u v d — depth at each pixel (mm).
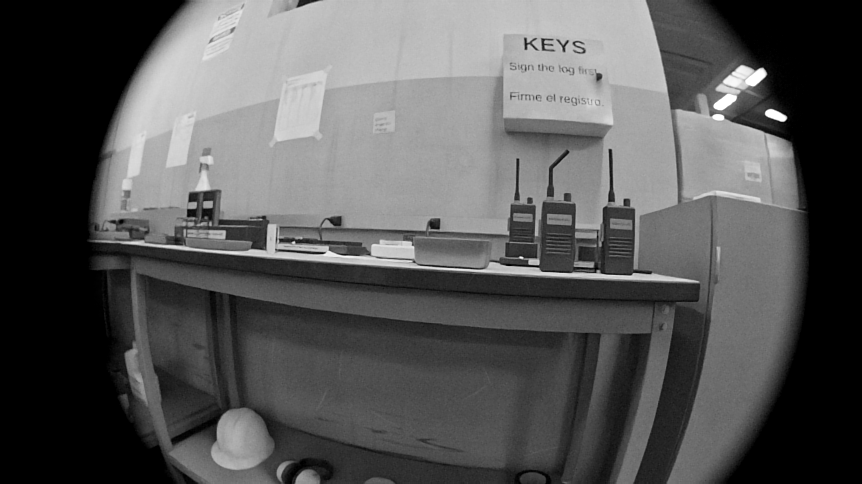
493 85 1040
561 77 888
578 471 980
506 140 1033
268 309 1191
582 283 461
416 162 1085
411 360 1086
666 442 525
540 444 1007
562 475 915
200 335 1276
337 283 562
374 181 1110
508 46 916
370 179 1113
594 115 873
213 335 1172
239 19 1270
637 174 958
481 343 1046
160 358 1361
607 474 816
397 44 1101
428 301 534
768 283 436
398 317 543
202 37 1333
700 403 462
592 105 873
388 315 546
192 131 1301
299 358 1165
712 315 463
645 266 814
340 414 1136
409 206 1088
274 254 644
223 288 614
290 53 1190
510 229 737
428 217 1044
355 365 1123
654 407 463
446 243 533
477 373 1048
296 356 1168
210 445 852
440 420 1069
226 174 1240
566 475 912
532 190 1020
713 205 474
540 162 1015
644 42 937
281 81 1193
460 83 1059
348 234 1126
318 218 1113
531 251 722
